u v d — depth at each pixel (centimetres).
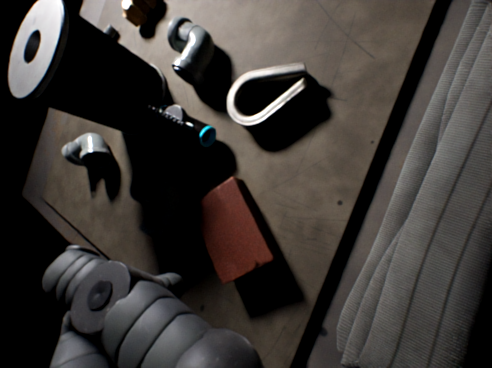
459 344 14.0
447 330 14.4
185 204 31.9
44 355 149.8
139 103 33.7
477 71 15.4
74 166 46.5
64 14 24.1
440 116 17.7
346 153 23.1
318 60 25.7
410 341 15.0
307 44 26.5
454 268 14.9
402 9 22.4
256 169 27.5
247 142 28.6
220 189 26.6
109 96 30.2
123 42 44.0
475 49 16.3
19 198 196.4
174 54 36.9
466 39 17.5
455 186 15.4
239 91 27.7
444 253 15.2
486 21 16.0
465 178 15.2
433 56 21.4
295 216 24.7
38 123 165.3
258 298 25.4
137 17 39.2
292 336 23.3
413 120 21.5
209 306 28.1
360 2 24.4
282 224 25.2
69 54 25.1
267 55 28.8
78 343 6.2
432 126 17.9
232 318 26.5
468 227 14.9
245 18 31.2
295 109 26.2
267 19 29.5
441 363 14.1
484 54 15.3
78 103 28.6
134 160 38.1
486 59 15.2
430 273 15.3
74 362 5.6
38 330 156.9
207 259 29.1
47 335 151.1
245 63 30.2
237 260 24.4
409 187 18.2
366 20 23.8
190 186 31.9
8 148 221.5
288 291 24.0
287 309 23.8
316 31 26.2
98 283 5.9
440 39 21.3
